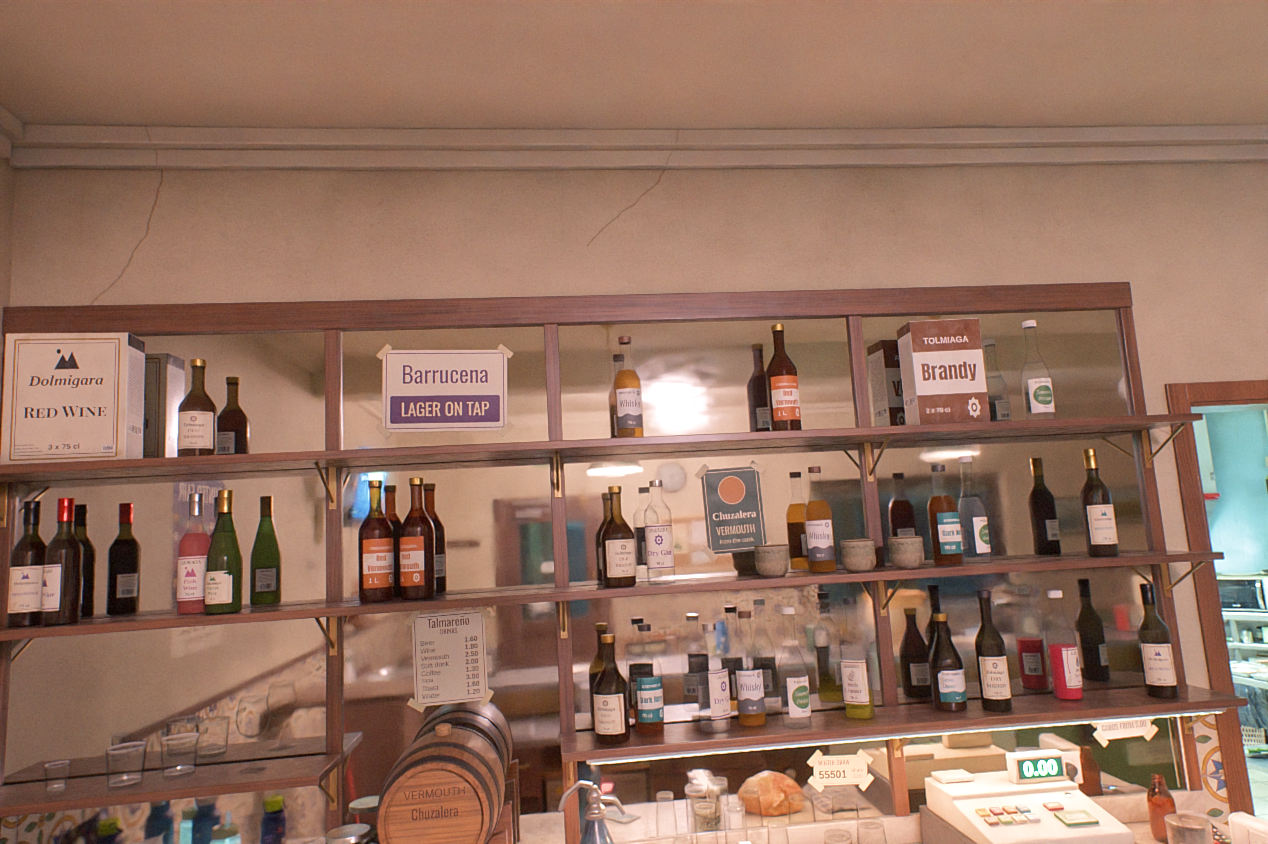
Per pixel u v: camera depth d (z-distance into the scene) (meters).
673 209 2.401
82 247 2.205
